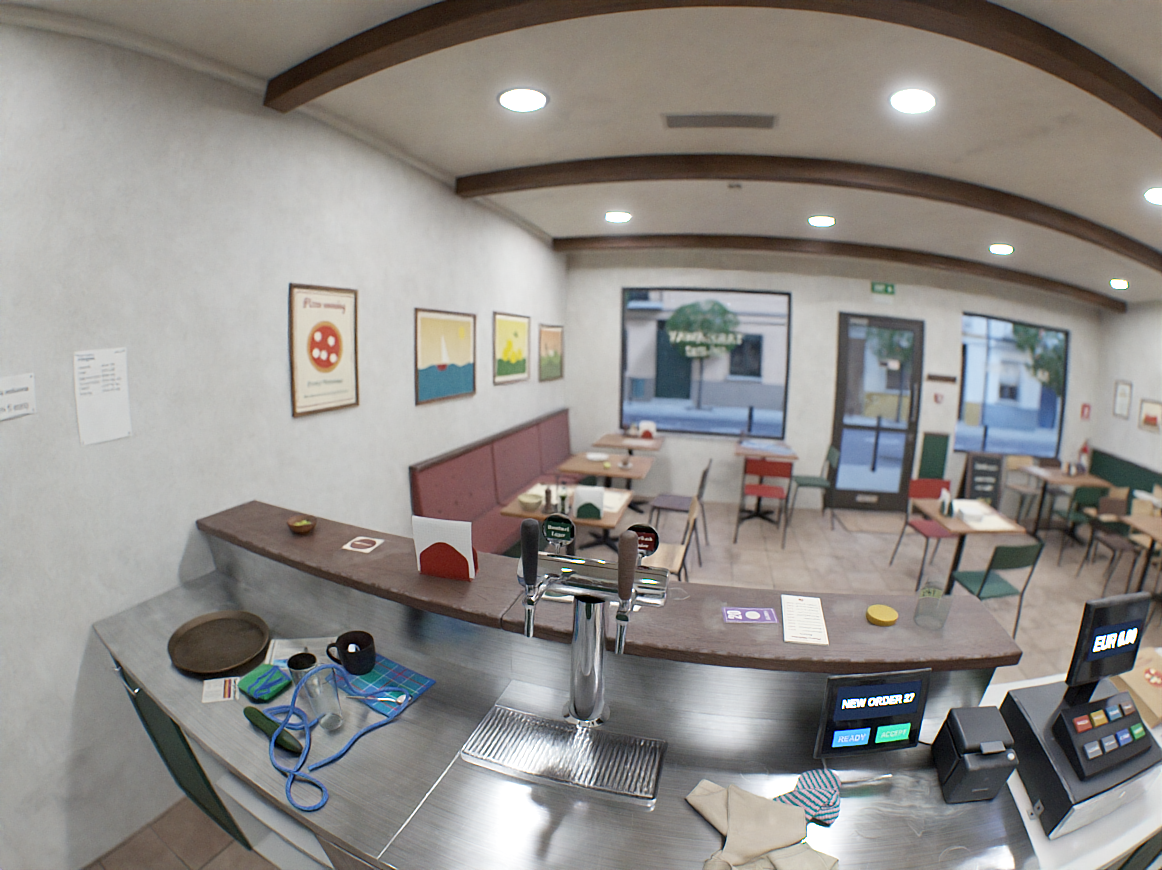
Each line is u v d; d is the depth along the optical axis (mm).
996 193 1781
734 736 858
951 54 894
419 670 1105
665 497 4060
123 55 760
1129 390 2617
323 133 1821
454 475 3226
